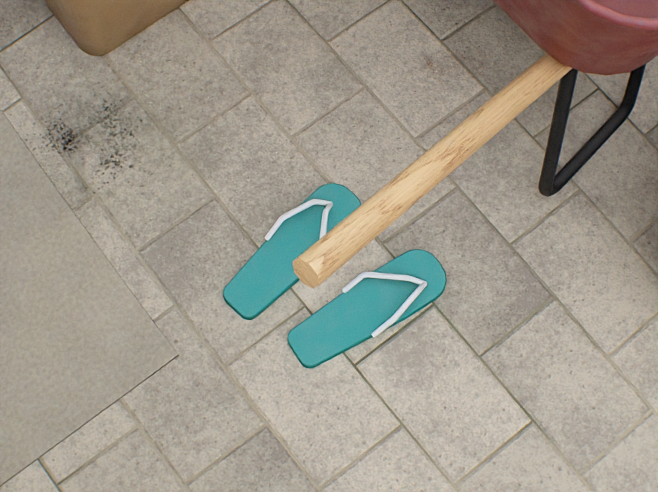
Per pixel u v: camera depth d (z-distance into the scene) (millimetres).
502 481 1556
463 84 1793
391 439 1580
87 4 1656
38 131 1766
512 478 1557
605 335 1635
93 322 1641
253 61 1810
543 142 1754
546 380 1610
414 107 1777
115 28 1764
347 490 1553
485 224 1702
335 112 1774
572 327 1640
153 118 1777
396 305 1638
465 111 1775
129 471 1563
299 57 1813
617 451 1569
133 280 1671
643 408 1592
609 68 1320
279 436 1585
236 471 1564
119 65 1810
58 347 1627
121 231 1705
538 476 1558
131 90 1797
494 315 1649
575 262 1678
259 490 1554
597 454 1569
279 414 1595
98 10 1688
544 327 1641
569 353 1625
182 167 1740
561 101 1503
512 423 1588
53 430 1580
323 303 1657
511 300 1657
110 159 1746
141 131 1764
